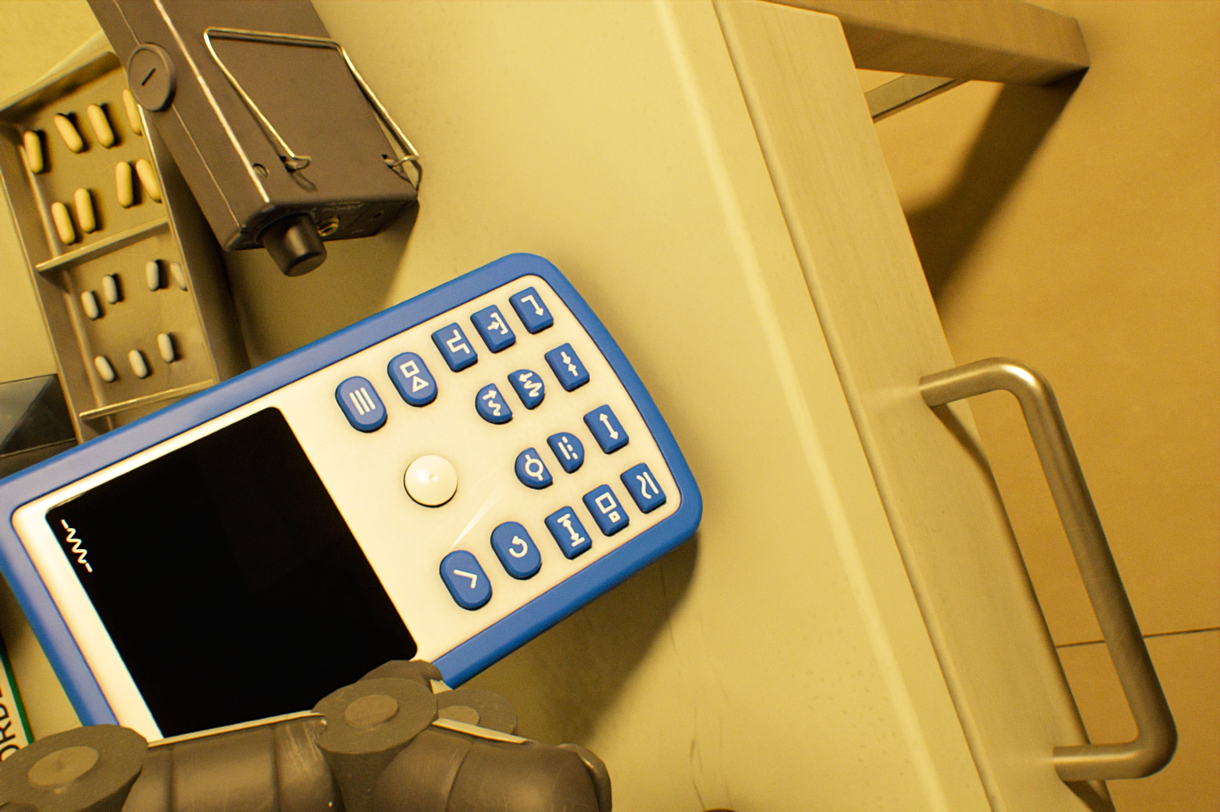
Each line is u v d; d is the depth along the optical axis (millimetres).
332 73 331
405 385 276
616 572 277
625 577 279
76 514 248
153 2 294
